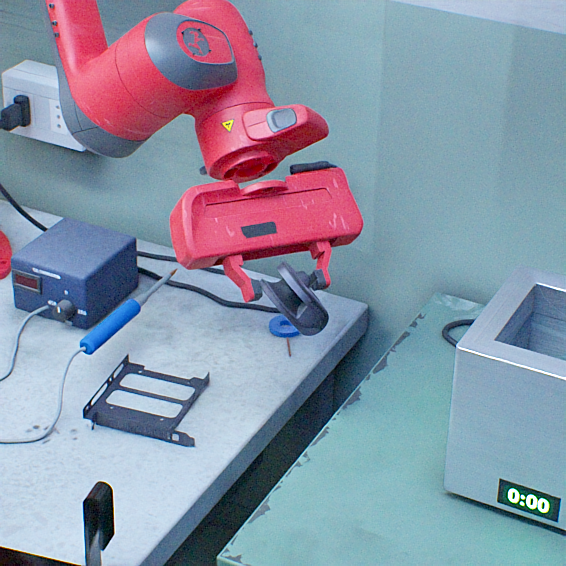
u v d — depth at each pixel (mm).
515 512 1501
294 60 1833
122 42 1534
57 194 2108
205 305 1930
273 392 1771
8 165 2126
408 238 1873
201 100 1557
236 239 1533
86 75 1564
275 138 1560
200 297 1946
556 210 1762
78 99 1565
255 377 1796
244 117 1556
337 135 1853
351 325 1903
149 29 1509
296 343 1860
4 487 1614
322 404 1968
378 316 1948
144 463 1653
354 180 1871
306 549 1465
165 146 1983
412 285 1902
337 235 1578
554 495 1469
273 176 1925
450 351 1763
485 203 1800
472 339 1454
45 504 1592
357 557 1457
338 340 1874
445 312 1834
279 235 1551
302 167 1606
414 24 1738
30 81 1966
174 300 1938
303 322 1548
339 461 1582
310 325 1553
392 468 1574
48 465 1647
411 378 1714
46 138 1997
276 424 1757
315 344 1859
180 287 1962
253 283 1532
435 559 1458
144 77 1509
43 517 1574
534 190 1763
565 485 1458
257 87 1586
